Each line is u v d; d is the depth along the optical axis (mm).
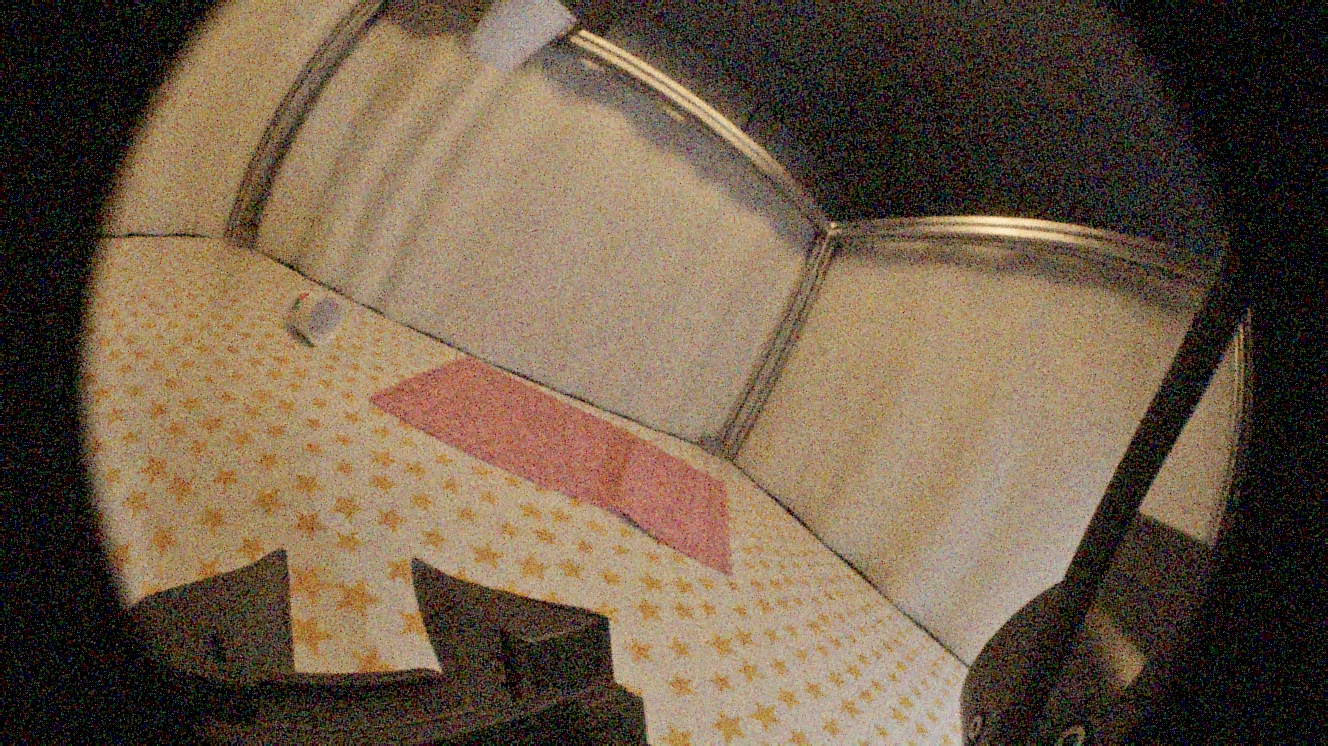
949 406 424
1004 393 333
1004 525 275
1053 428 250
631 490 358
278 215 300
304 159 293
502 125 454
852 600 336
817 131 1438
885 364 562
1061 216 785
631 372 702
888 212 1832
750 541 405
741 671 175
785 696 158
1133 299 133
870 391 575
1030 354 306
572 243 587
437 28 312
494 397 433
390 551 134
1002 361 348
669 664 164
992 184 1057
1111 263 161
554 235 559
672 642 185
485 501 233
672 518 367
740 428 784
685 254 667
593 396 694
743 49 1135
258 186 235
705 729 119
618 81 500
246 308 177
